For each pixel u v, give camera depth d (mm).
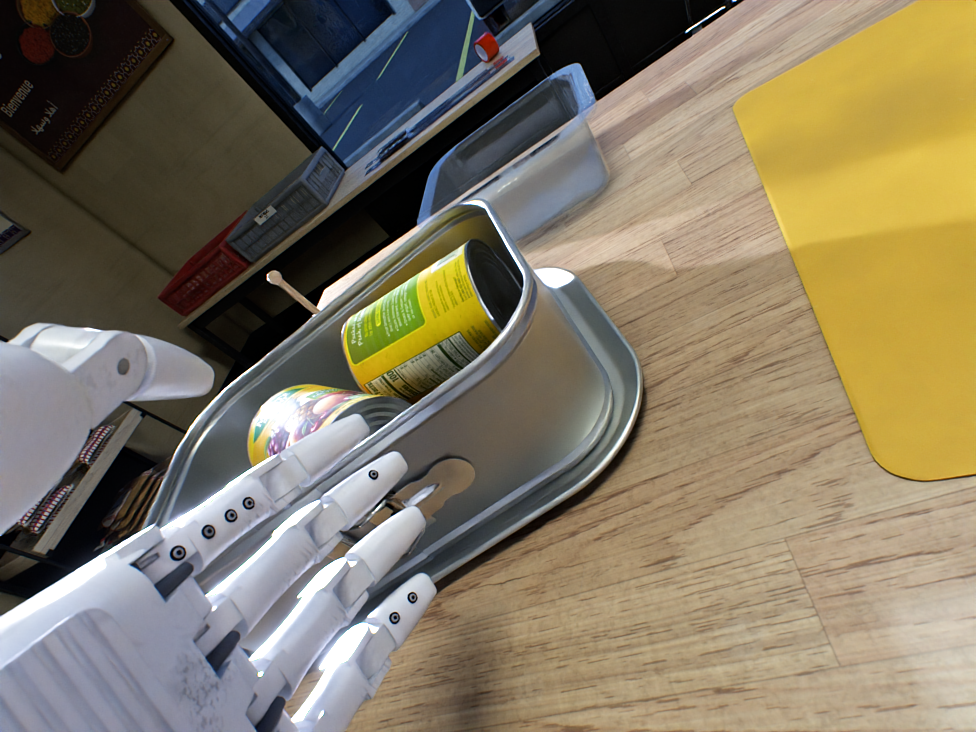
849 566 168
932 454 173
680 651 182
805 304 241
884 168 261
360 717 245
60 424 73
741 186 321
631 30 2392
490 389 222
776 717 156
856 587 164
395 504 241
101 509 2415
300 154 2769
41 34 2381
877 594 160
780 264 264
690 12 2187
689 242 318
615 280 338
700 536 203
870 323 215
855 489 181
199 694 99
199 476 371
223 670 111
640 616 198
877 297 220
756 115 358
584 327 326
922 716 139
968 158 236
